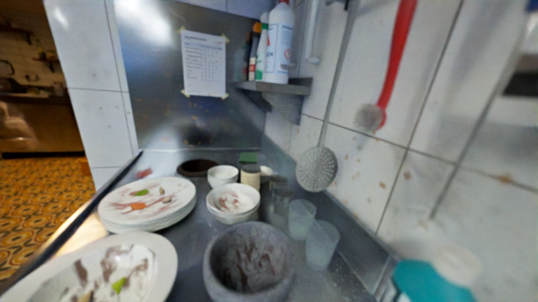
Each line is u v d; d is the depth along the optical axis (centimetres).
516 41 21.1
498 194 22.8
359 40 42.8
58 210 172.4
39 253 39.1
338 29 49.5
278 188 63.7
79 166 254.9
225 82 101.0
